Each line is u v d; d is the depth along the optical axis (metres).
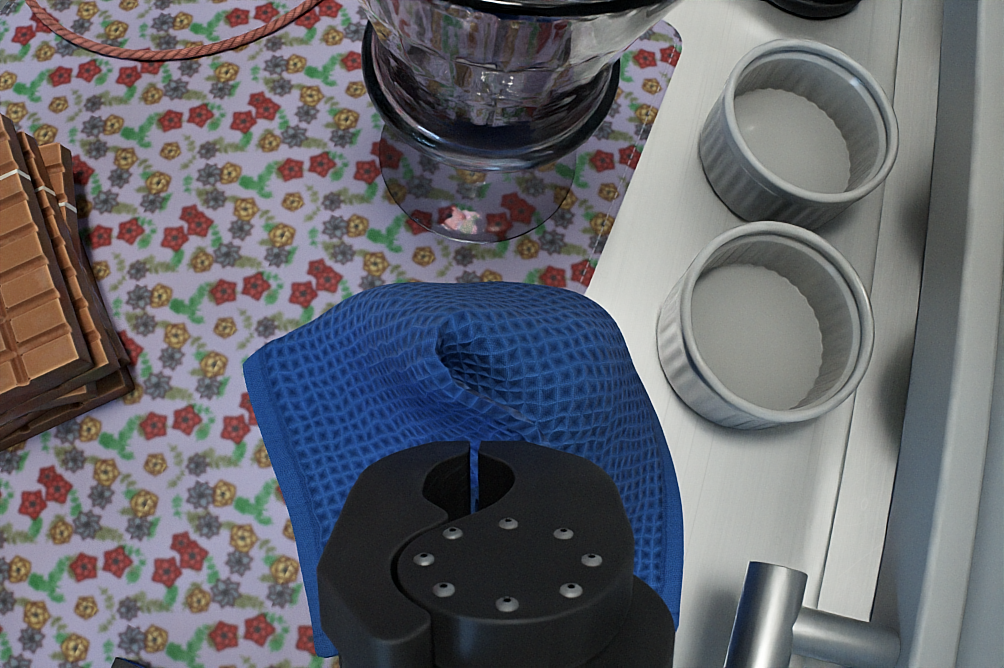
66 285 0.311
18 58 0.381
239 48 0.393
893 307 0.363
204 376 0.346
